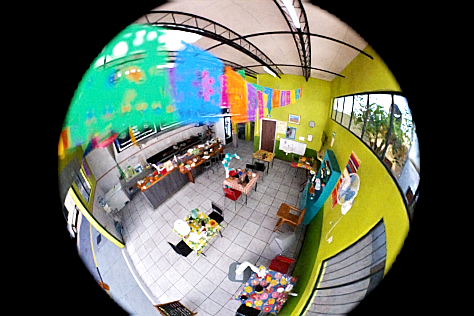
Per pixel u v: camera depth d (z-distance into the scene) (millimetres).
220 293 1364
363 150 869
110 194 2433
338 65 1032
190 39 919
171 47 972
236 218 3117
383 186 385
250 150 6738
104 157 2253
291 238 1781
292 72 2941
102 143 459
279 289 958
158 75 174
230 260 2094
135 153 3673
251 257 2146
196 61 274
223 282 1612
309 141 4418
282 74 3440
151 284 1103
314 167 3814
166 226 2739
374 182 552
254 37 1001
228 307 1049
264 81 4032
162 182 3355
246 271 1663
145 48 85
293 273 1562
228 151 6706
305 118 4012
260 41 1134
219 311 934
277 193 3859
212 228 2121
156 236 2389
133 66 93
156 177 3187
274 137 5407
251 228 2829
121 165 3128
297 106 3933
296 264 1763
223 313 892
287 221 2213
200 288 1417
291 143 4976
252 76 3749
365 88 532
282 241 1729
